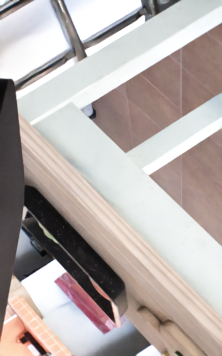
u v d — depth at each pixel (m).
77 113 1.577
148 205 1.487
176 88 3.371
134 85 3.754
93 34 2.121
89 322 6.168
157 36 1.630
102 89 1.626
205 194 4.000
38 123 1.574
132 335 6.105
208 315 1.356
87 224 1.550
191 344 1.493
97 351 6.071
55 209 1.716
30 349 5.968
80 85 1.593
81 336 6.127
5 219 0.087
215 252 1.441
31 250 6.443
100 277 1.640
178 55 3.127
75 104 1.609
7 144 0.085
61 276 5.702
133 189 1.502
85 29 2.096
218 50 2.827
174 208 1.481
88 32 2.107
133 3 2.129
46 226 1.675
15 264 6.402
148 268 1.397
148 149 2.083
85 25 2.088
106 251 1.584
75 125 1.567
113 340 6.099
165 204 1.486
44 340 5.377
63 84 1.596
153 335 1.838
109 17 2.115
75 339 6.120
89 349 6.082
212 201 3.987
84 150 1.543
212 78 3.022
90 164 1.530
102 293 1.779
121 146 4.613
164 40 1.625
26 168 1.674
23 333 6.146
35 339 5.994
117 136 4.541
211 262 1.434
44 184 1.631
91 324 6.161
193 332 1.437
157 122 3.846
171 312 1.474
